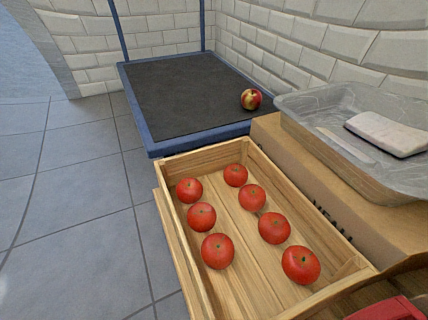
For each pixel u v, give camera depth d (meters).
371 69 0.614
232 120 0.757
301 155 0.464
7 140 0.989
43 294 0.560
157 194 0.588
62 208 0.728
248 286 0.418
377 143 0.476
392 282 0.457
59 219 0.698
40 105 1.217
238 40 1.156
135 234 0.659
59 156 0.915
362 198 0.382
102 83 1.294
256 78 1.100
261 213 0.536
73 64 1.185
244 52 1.136
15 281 0.587
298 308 0.311
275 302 0.400
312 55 0.765
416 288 0.444
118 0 1.104
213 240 0.431
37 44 1.100
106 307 0.528
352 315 0.300
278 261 0.452
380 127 0.488
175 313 0.516
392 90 0.587
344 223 0.387
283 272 0.437
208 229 0.477
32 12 1.045
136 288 0.553
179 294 0.543
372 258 0.361
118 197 0.760
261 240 0.485
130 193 0.773
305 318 0.381
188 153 0.551
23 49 1.795
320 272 0.404
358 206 0.370
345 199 0.380
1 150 0.941
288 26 0.828
